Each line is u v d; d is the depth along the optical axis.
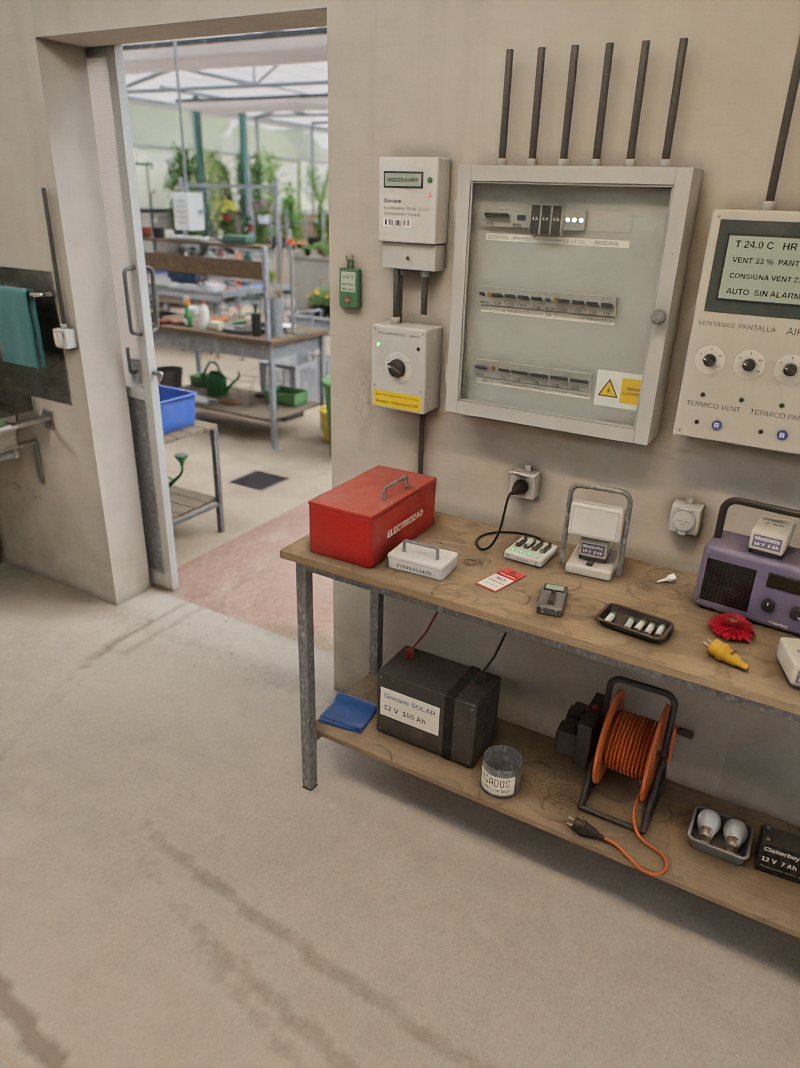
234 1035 1.697
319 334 5.707
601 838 1.950
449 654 2.553
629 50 1.693
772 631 1.738
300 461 5.367
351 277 2.216
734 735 2.134
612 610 1.790
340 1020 1.736
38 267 2.918
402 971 1.850
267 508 4.547
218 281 9.425
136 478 3.358
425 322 2.175
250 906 2.006
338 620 2.760
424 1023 1.735
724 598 1.776
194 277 5.516
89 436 3.115
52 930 1.923
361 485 2.109
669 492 1.990
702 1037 1.725
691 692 2.155
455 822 2.298
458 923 1.978
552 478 2.143
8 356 3.048
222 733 2.644
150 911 1.983
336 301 2.300
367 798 2.379
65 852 2.150
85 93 2.737
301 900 2.028
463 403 2.067
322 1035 1.703
